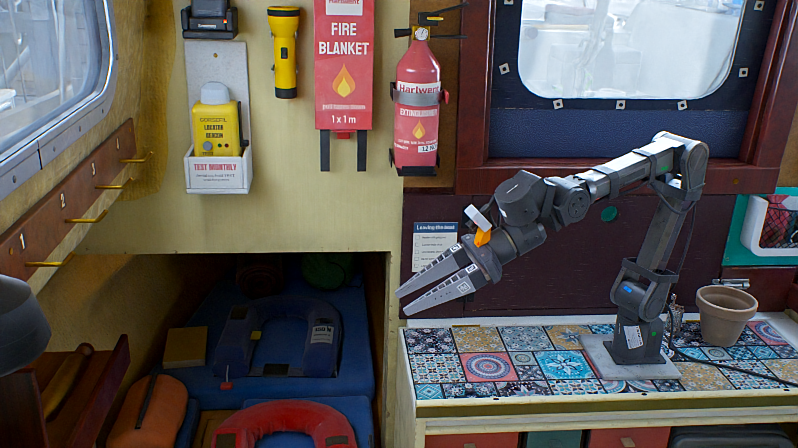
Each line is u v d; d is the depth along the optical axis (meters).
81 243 1.404
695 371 1.378
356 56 1.271
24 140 0.801
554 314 1.558
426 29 1.246
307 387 1.890
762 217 1.473
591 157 1.480
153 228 1.407
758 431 1.499
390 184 1.421
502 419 1.275
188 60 1.285
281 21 1.226
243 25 1.279
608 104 1.439
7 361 0.348
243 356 1.883
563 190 1.129
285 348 2.051
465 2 1.284
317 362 1.908
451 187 1.437
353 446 1.591
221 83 1.265
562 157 1.474
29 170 0.791
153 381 1.725
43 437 1.084
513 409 1.248
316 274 2.320
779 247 1.512
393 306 1.527
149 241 1.417
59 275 1.793
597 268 1.522
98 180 1.042
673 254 1.527
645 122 1.462
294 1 1.273
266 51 1.301
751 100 1.467
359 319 2.220
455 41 1.327
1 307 0.347
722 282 1.564
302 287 2.407
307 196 1.414
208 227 1.418
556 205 1.133
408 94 1.266
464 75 1.334
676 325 1.506
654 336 1.374
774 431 1.501
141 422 1.576
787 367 1.403
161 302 2.208
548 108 1.430
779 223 1.481
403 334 1.476
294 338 2.103
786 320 1.579
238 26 1.279
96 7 0.992
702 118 1.471
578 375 1.352
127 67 1.167
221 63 1.293
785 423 1.758
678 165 1.249
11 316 0.349
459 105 1.355
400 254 1.482
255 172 1.385
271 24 1.236
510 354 1.413
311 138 1.370
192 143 1.343
